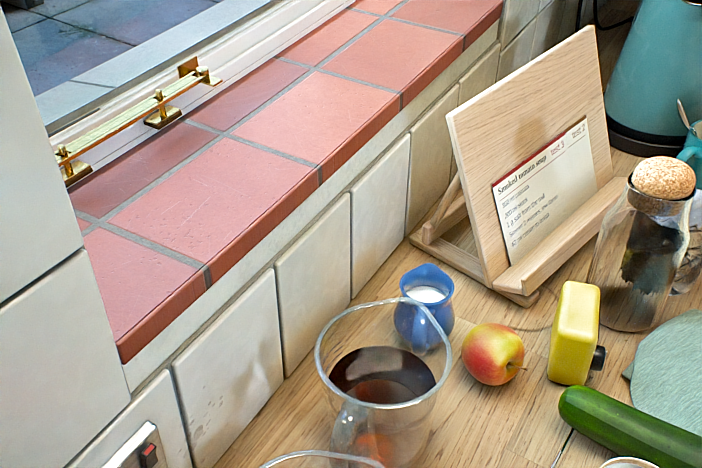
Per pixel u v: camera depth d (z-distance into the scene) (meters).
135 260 0.551
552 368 0.714
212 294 0.571
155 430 0.532
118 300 0.519
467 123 0.748
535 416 0.698
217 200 0.610
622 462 0.538
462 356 0.715
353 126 0.703
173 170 0.644
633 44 1.003
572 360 0.698
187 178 0.634
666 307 0.811
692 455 0.618
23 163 0.367
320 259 0.700
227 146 0.674
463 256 0.857
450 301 0.731
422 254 0.878
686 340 0.742
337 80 0.775
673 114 1.001
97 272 0.541
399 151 0.783
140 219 0.590
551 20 1.144
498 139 0.787
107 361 0.474
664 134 1.019
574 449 0.671
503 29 0.960
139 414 0.525
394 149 0.772
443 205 0.828
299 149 0.671
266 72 0.788
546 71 0.832
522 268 0.817
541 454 0.667
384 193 0.786
